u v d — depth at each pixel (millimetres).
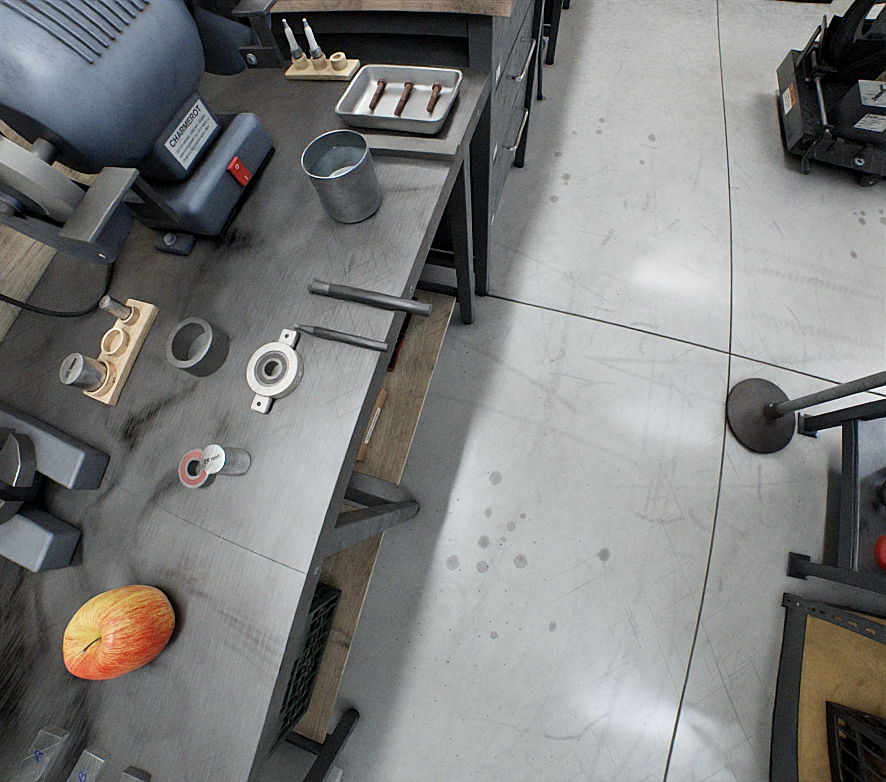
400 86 476
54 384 377
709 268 1244
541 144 1463
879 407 799
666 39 1668
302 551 308
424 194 414
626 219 1325
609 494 1049
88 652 233
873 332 1131
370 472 927
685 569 970
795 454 1035
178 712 269
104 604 245
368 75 469
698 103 1505
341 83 493
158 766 256
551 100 1546
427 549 1038
